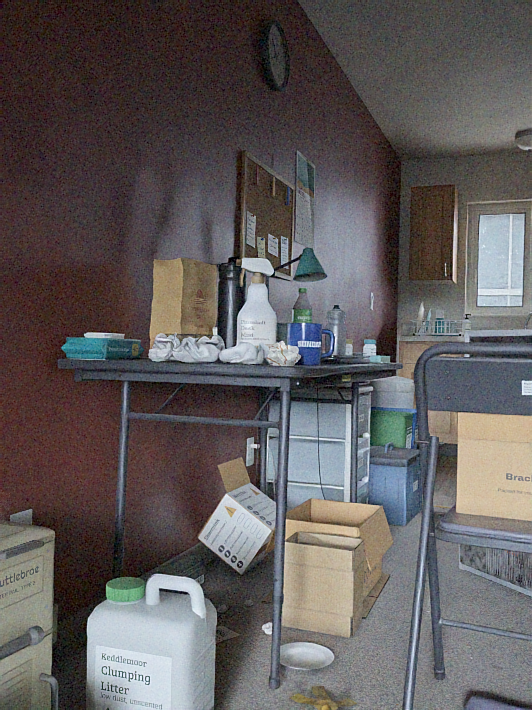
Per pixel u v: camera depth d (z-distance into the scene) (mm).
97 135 1782
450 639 1835
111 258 1855
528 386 1245
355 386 2378
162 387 2131
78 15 1696
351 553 1831
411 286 5836
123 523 1711
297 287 3341
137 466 2005
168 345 1581
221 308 1719
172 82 2143
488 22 3406
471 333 2376
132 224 1948
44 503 1621
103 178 1812
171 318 1957
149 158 2026
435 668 1601
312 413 2869
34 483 1586
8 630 1128
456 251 5628
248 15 2694
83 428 1756
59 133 1639
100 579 1843
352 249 4349
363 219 4612
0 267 1468
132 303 1958
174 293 1951
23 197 1529
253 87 2759
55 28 1617
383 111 4688
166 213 2128
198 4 2295
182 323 1945
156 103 2056
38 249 1580
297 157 3281
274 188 2936
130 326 1951
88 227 1755
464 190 5684
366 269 4732
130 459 1968
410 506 3116
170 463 2190
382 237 5213
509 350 1232
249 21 2704
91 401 1786
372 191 4850
